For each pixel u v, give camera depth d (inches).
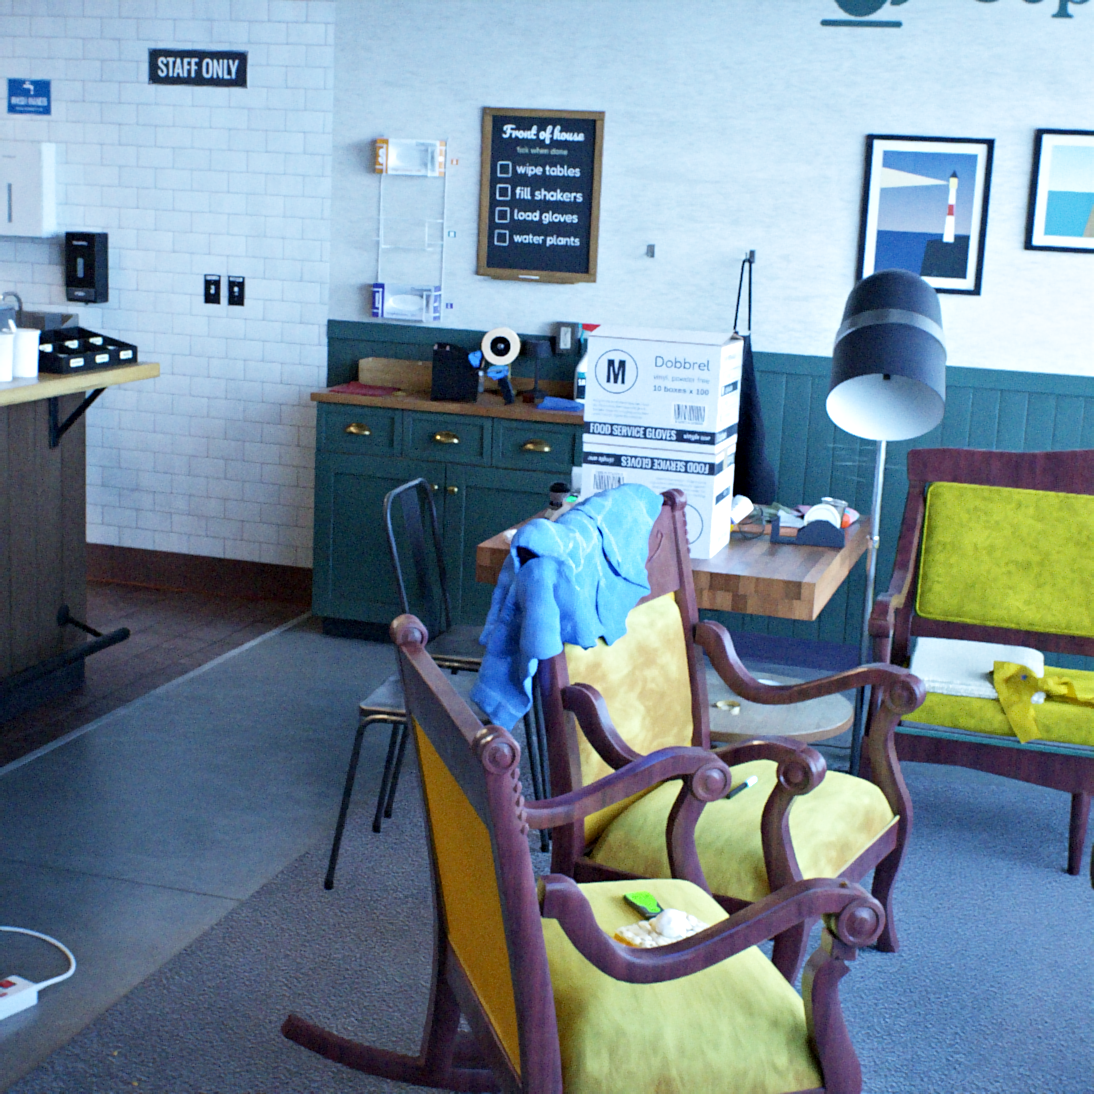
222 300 275.25
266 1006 146.50
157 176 274.76
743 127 247.80
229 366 276.86
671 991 112.83
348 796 168.56
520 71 255.51
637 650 155.14
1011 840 192.16
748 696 164.55
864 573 253.79
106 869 174.01
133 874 173.12
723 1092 109.47
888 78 241.08
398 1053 139.82
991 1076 140.70
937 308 185.64
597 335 181.70
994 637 202.49
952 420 246.51
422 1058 132.60
